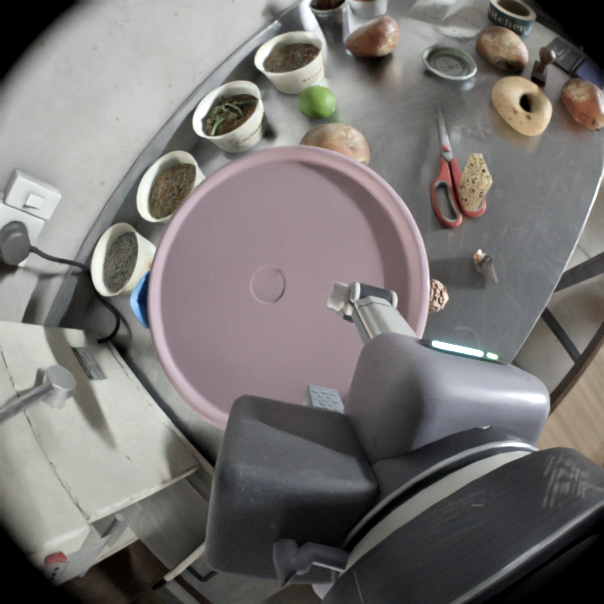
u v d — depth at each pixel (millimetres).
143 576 1018
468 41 430
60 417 288
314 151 251
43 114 277
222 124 460
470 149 412
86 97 316
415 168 430
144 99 397
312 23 500
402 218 227
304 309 241
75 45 244
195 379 256
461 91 424
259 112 448
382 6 454
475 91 418
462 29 433
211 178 272
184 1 309
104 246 489
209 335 257
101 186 442
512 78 367
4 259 297
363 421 50
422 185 424
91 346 451
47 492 196
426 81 441
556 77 378
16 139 264
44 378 285
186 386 256
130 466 317
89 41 256
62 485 218
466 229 402
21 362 292
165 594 1144
